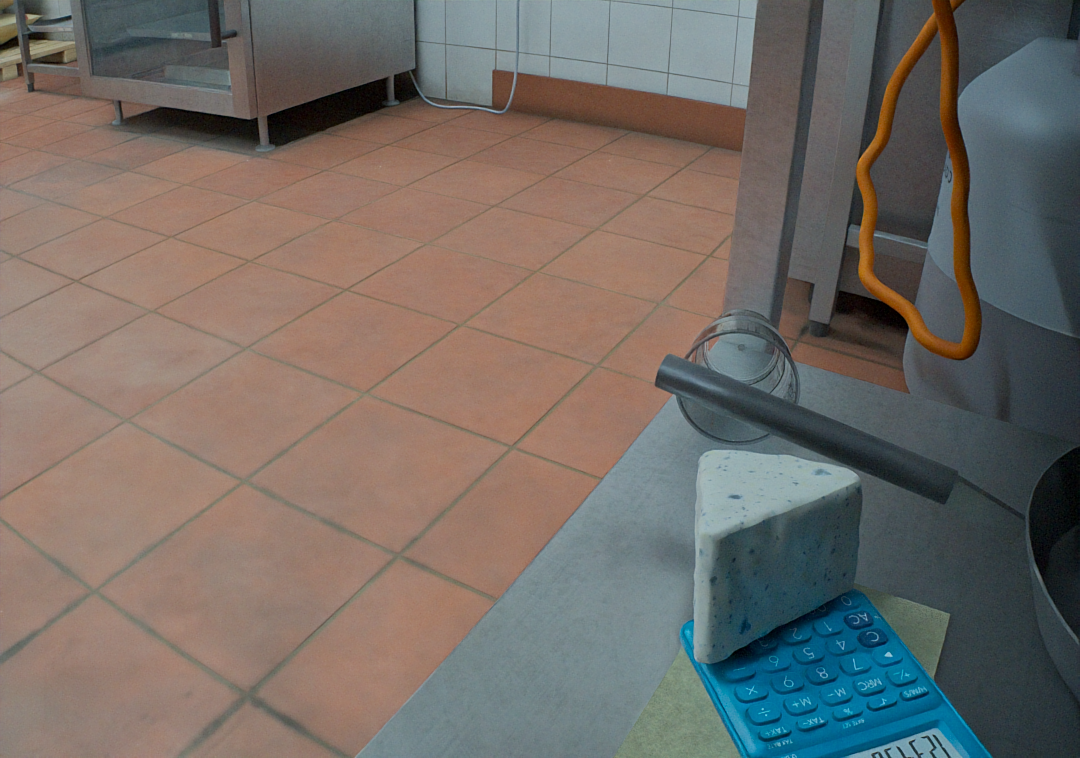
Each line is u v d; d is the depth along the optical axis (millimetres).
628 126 2008
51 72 2425
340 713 639
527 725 383
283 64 1795
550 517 848
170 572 765
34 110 2312
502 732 380
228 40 1699
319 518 838
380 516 845
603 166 1777
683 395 510
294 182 1685
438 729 380
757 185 627
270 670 671
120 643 685
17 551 773
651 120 1971
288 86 1828
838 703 362
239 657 682
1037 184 666
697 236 1463
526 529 832
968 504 448
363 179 1697
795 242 1186
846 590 422
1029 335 714
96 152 1907
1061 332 692
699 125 1915
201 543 801
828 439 472
